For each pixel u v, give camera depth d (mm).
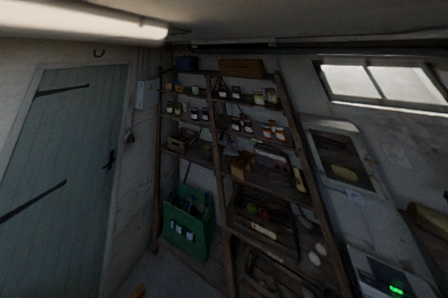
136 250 1291
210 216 1420
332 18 486
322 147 1241
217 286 1090
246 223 1155
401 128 1205
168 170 1795
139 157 1560
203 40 1362
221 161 1460
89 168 1202
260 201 1385
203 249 1233
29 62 1106
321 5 349
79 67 1373
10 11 227
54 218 980
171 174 1813
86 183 1160
